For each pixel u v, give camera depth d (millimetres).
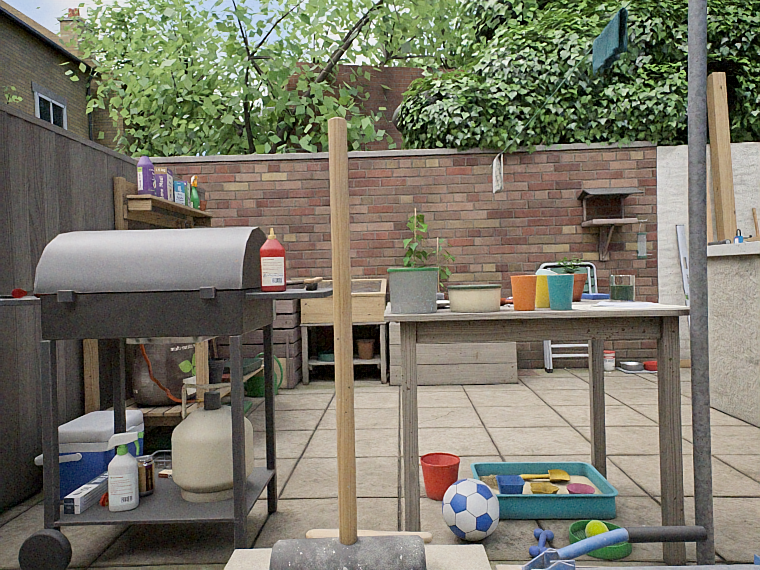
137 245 1662
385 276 4777
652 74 4690
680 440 1575
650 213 4697
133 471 1691
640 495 2089
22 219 2187
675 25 4621
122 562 1692
